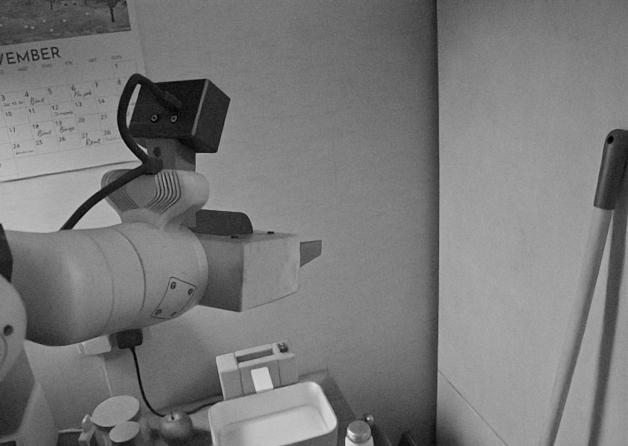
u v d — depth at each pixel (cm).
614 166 60.4
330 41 96.0
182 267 34.8
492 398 102.4
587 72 64.6
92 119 87.3
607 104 62.4
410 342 124.5
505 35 79.0
